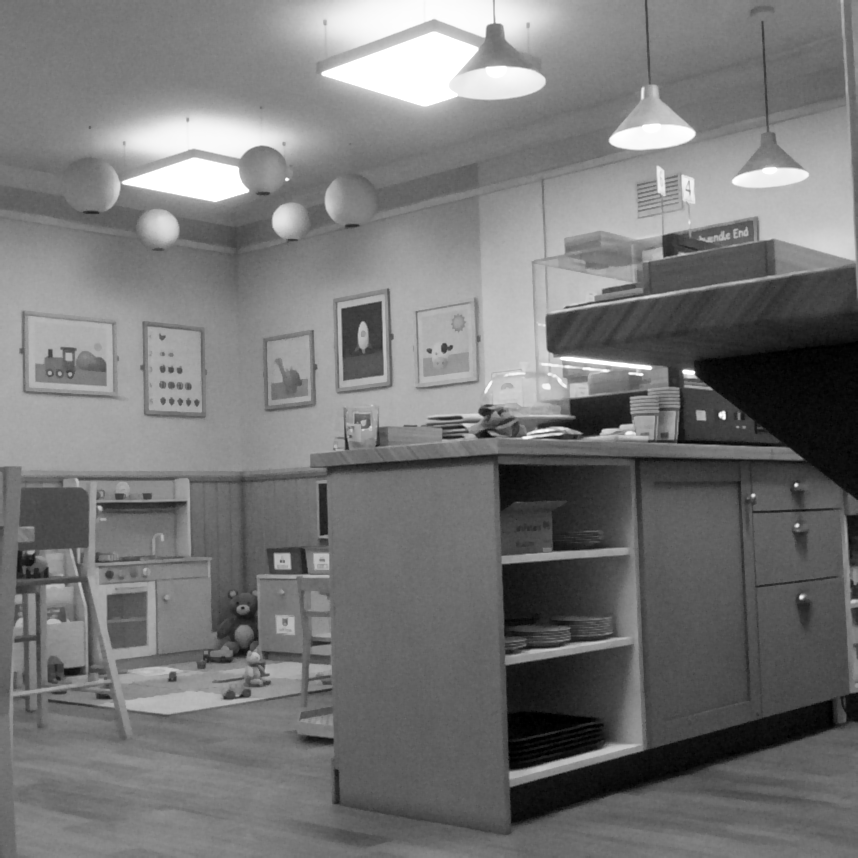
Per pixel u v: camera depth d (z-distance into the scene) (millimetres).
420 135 6446
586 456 3348
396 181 7007
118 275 7267
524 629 3445
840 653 4367
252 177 5810
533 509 3272
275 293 7654
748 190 5601
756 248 1048
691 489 3766
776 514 4109
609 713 3590
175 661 7009
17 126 6094
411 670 3269
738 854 2815
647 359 1112
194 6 4750
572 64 5494
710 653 3781
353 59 4800
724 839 2946
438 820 3195
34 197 6913
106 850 3027
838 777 3574
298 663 6787
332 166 6960
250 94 5747
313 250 7443
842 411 1046
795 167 4805
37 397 6847
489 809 3089
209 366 7690
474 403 6605
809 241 5406
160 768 4028
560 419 3853
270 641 6998
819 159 5386
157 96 5733
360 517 3405
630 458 3568
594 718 3511
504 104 6001
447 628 3192
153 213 6849
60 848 3059
